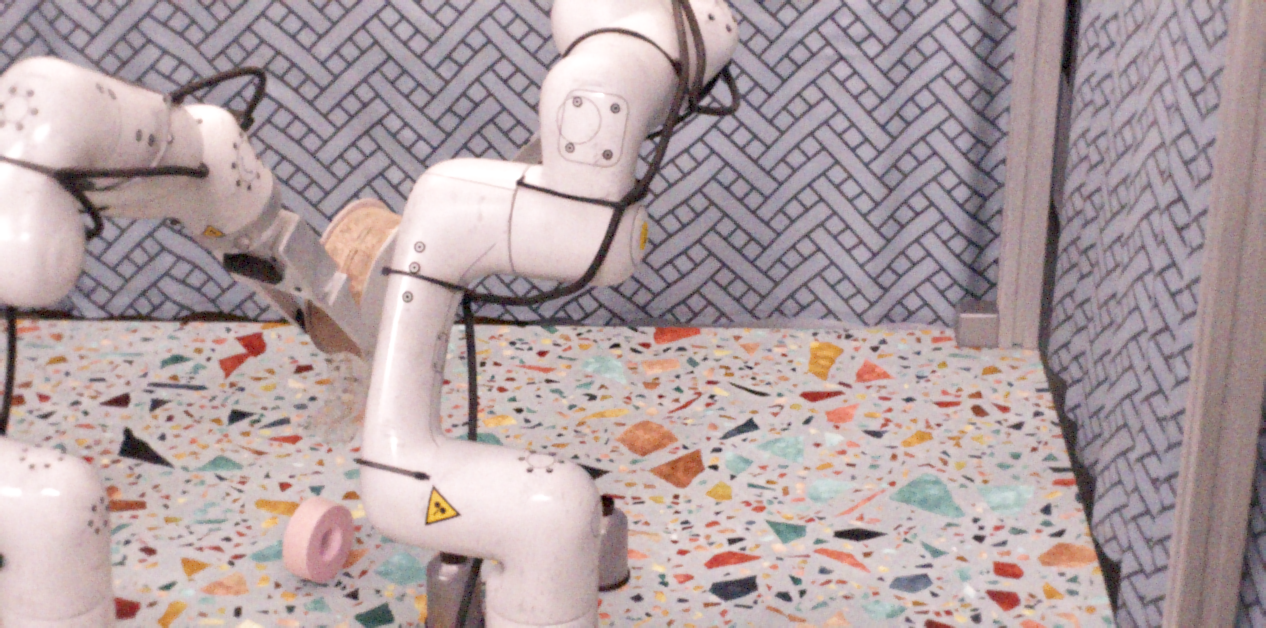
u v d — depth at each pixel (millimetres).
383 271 1932
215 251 2144
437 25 2634
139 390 2631
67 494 1876
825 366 2692
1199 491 1777
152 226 2729
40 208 1782
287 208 2727
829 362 2700
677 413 2600
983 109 2678
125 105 1853
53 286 1799
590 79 1870
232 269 2126
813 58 2666
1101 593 2317
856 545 2384
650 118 1904
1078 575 2343
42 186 1782
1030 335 2724
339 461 2509
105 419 2577
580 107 1869
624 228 1894
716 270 2750
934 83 2666
